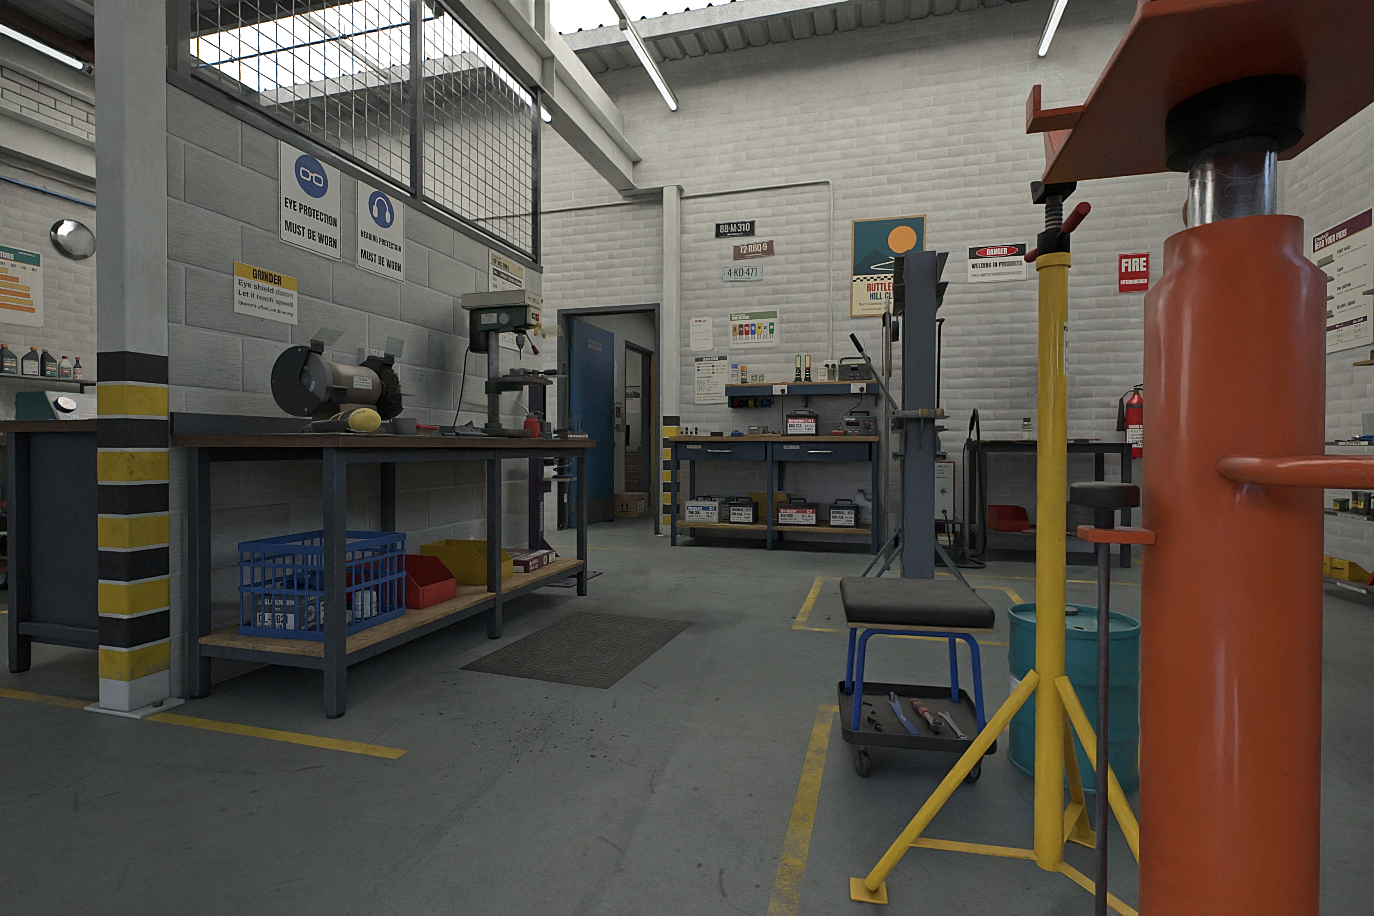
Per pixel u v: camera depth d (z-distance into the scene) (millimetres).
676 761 1711
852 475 5653
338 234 2752
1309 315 439
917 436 3074
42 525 2378
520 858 1306
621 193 6127
